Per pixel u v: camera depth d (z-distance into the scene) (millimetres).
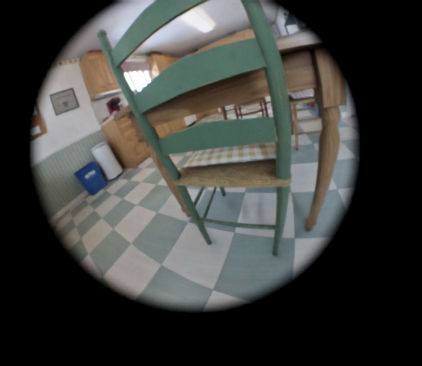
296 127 902
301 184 668
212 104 380
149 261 550
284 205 285
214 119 3402
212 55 191
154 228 779
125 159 2048
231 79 320
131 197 1235
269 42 139
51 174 1242
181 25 2105
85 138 1766
